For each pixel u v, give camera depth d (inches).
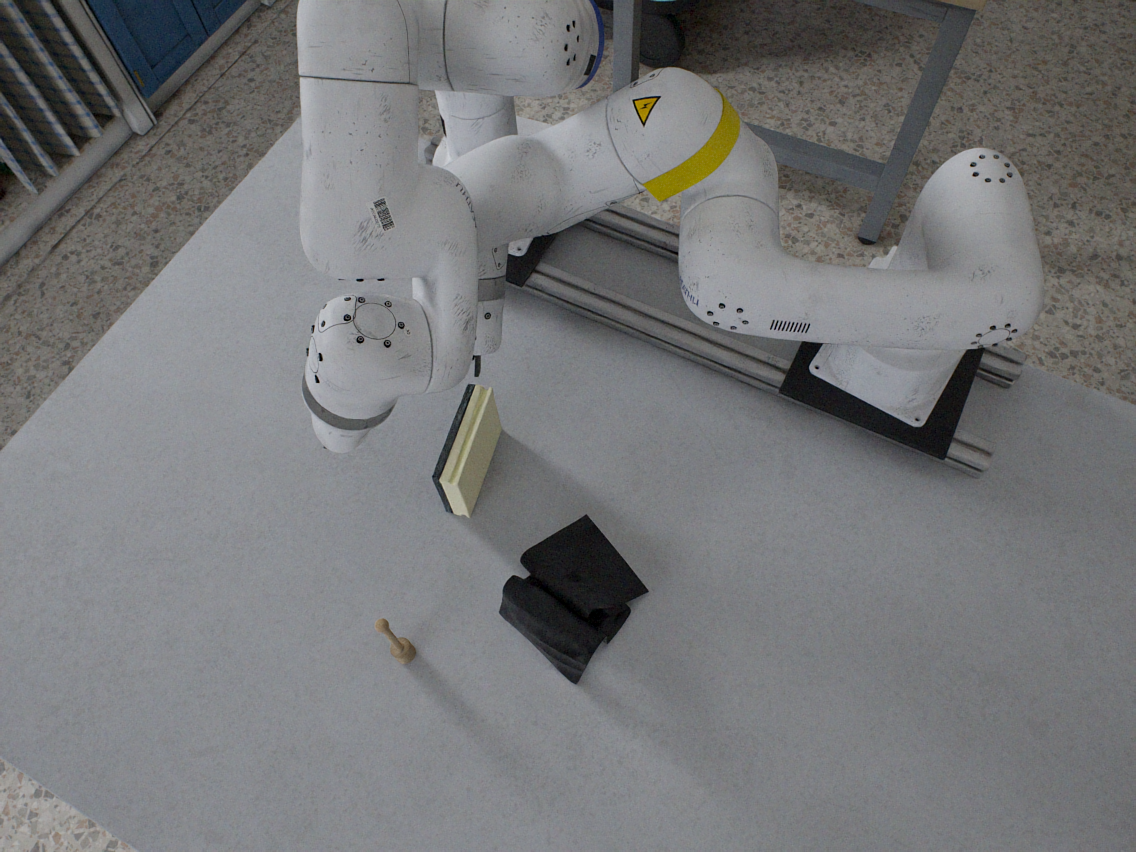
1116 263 83.45
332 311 24.42
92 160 93.83
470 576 34.41
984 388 37.31
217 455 37.42
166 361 39.79
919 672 31.95
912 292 24.75
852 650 32.43
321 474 36.78
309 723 32.05
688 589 33.78
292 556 35.12
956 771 30.35
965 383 35.84
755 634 32.86
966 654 32.18
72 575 35.15
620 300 38.82
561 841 29.86
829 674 32.06
